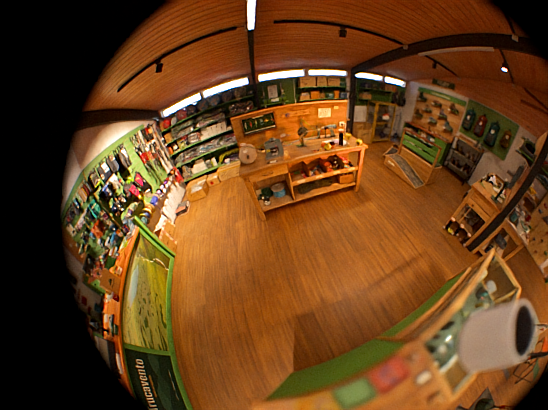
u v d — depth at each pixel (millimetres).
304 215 2344
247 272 1692
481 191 1491
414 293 1511
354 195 2664
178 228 2095
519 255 1561
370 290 1580
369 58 2117
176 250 1781
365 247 1968
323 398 364
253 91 2435
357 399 357
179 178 2615
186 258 1715
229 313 1315
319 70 2644
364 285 1624
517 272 1345
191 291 1396
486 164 2439
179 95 1520
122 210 765
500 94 1254
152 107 1181
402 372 432
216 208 2452
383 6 520
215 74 1543
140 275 840
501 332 234
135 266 801
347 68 2765
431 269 1699
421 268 1723
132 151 986
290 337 1223
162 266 1330
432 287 1532
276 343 1164
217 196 2688
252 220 2267
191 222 2207
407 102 3942
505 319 257
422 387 345
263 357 1039
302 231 2141
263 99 2671
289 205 2491
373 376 440
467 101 2174
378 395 362
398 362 475
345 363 765
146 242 1125
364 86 3080
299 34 1144
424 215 2352
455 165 3101
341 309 1444
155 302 917
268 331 1244
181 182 2695
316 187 2442
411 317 1117
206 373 729
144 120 1138
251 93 2366
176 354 738
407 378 404
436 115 3236
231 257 1815
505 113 1395
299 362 1044
